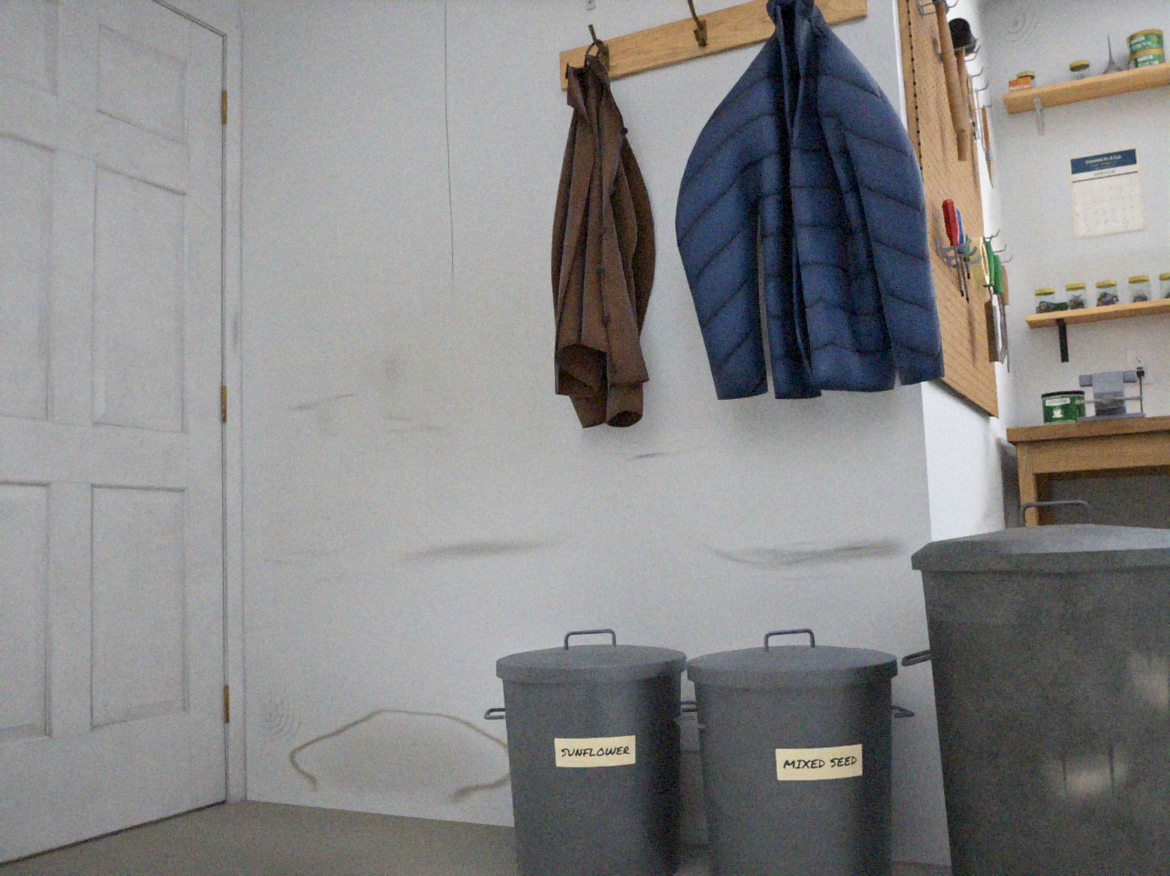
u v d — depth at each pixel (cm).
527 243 255.1
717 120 215.2
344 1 286.6
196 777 270.6
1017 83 359.1
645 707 200.8
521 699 204.0
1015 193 369.6
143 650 260.0
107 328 258.1
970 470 259.9
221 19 296.5
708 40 235.6
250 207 296.7
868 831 181.4
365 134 279.9
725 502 228.4
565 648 213.8
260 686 283.1
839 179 207.4
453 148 266.8
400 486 266.9
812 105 213.6
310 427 281.4
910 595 209.7
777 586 222.0
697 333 233.9
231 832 248.3
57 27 251.7
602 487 241.7
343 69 285.0
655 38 241.6
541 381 250.7
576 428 245.7
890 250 195.8
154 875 214.9
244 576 288.3
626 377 224.9
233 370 291.4
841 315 204.3
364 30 282.7
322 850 230.8
